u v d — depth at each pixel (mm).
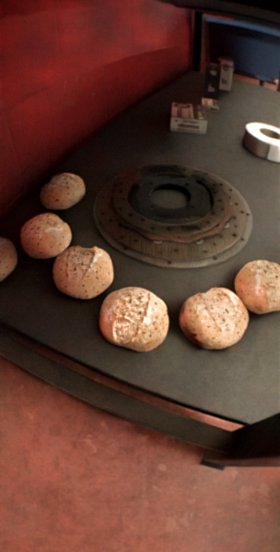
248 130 664
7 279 444
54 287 432
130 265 454
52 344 375
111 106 792
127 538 339
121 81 776
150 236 470
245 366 347
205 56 1609
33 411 498
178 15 912
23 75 428
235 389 330
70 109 620
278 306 371
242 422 304
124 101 853
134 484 412
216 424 475
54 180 527
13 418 486
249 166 637
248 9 422
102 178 601
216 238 472
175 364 355
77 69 563
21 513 361
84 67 582
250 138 664
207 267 448
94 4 460
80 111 661
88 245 482
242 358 355
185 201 547
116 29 602
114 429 479
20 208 552
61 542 328
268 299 363
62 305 413
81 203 551
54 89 531
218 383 336
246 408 313
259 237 487
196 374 346
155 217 498
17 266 459
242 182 591
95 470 429
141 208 509
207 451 425
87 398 349
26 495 388
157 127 768
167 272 444
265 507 353
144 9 659
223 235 477
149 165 613
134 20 650
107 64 662
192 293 419
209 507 372
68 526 353
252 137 654
